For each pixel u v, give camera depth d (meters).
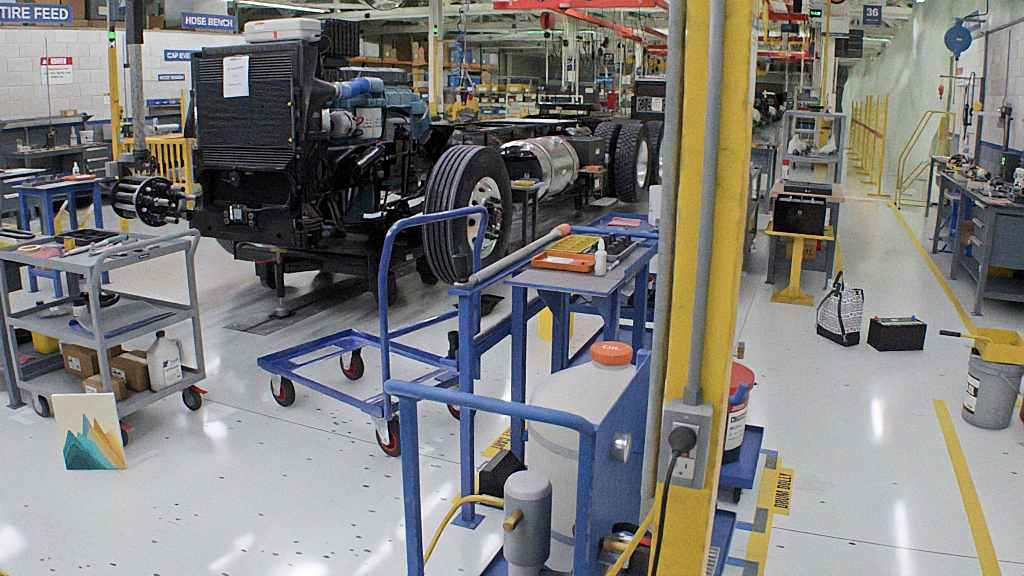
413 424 1.521
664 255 0.953
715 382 0.955
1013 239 5.106
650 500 1.994
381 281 2.892
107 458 2.903
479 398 1.335
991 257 5.204
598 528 1.464
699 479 0.941
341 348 3.901
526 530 1.676
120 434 2.900
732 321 0.945
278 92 4.366
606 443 1.436
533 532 1.679
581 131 8.680
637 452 1.703
